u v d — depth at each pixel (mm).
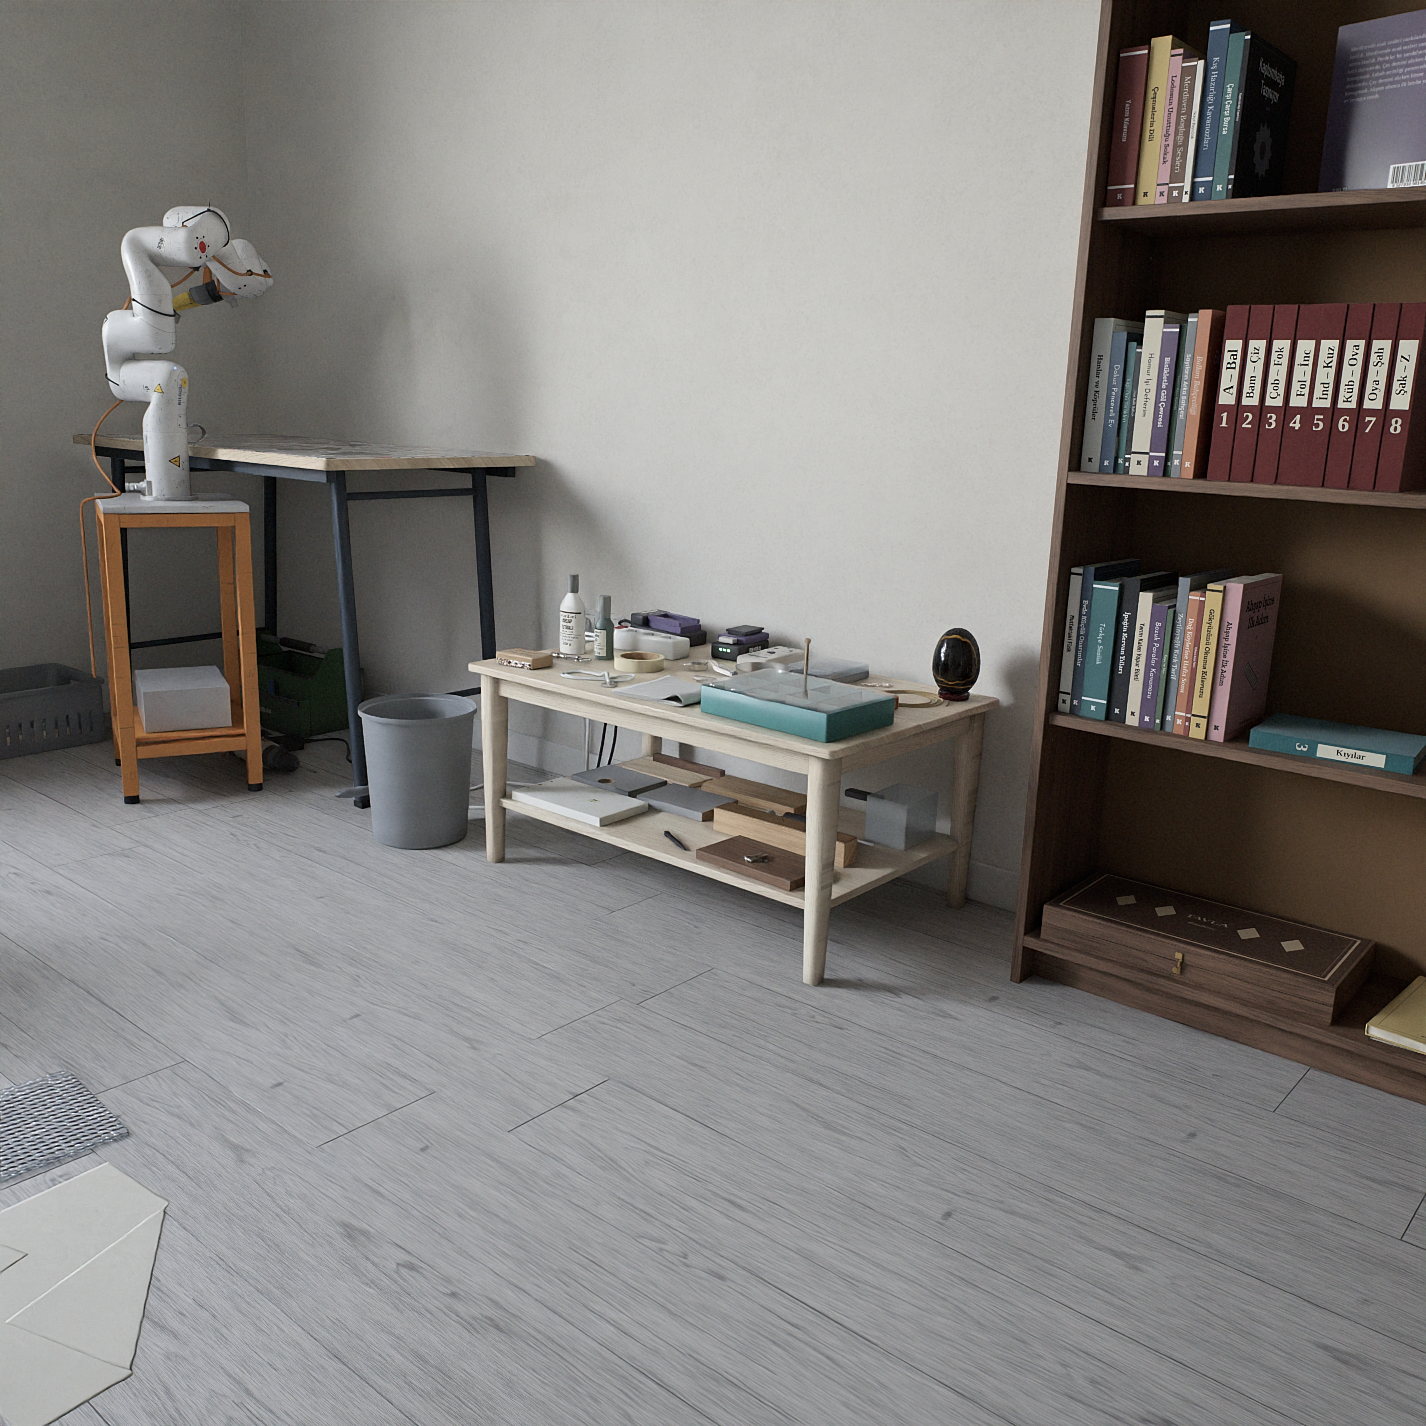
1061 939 2154
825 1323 1378
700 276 2787
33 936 2258
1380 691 2021
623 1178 1621
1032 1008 2118
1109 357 1970
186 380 2972
